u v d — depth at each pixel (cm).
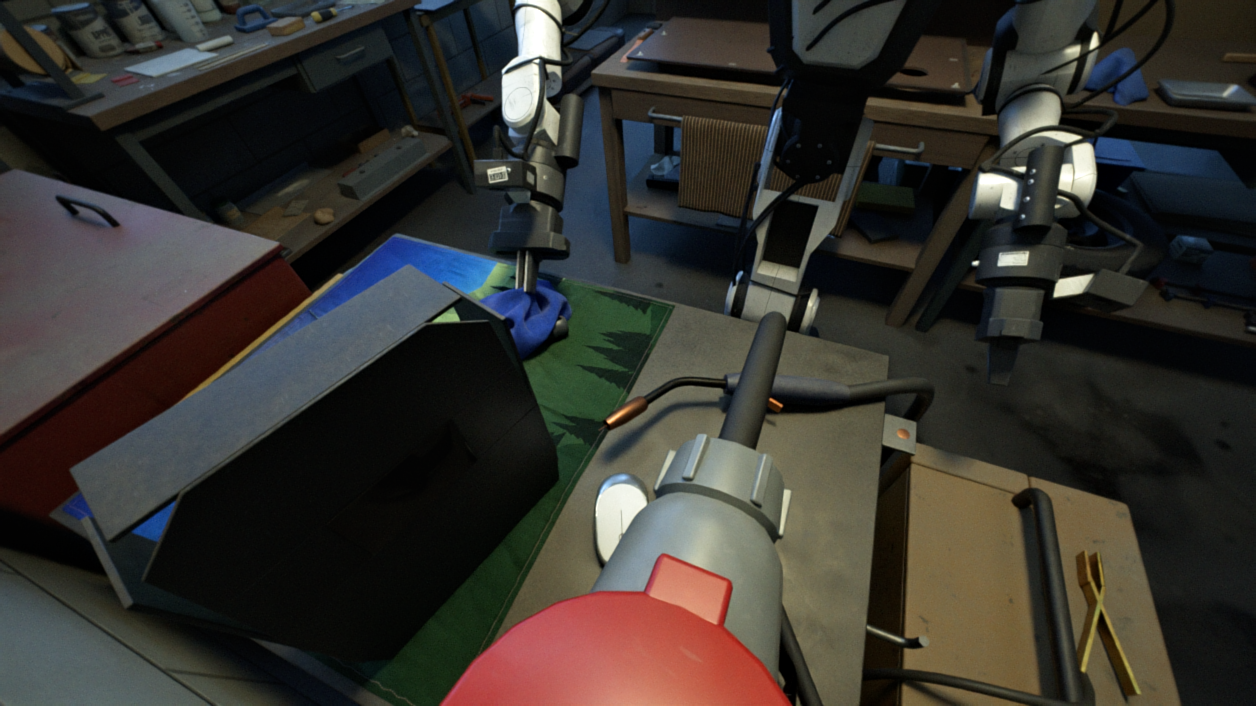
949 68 132.8
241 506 24.2
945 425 153.8
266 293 75.8
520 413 41.1
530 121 63.6
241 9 156.2
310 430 25.4
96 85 130.0
